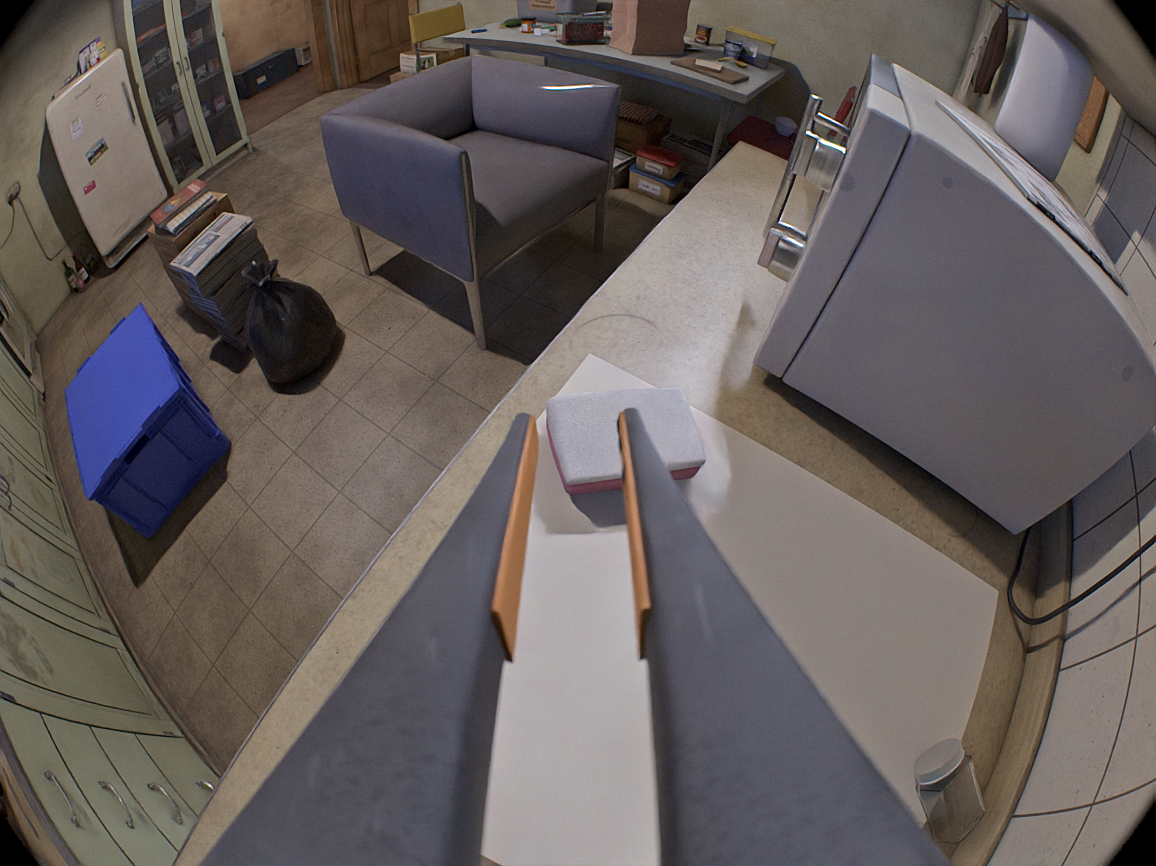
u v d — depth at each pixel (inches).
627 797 9.56
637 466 3.68
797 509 13.92
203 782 23.81
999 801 6.78
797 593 12.54
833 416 15.89
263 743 9.24
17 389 37.62
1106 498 9.51
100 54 30.29
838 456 15.04
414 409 56.51
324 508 49.27
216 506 47.82
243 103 128.09
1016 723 8.92
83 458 34.43
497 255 51.34
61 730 11.18
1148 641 3.76
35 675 12.31
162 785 18.63
